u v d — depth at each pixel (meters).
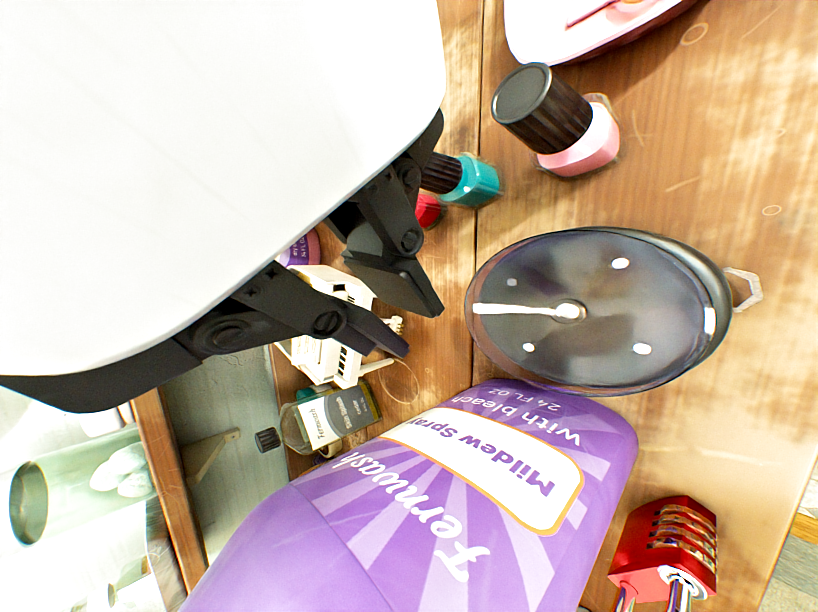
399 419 0.300
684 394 0.129
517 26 0.132
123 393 0.051
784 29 0.093
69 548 0.303
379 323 0.085
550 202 0.155
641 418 0.143
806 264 0.099
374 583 0.066
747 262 0.108
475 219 0.191
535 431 0.125
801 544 0.658
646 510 0.143
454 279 0.212
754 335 0.111
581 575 0.081
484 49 0.165
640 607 0.160
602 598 0.175
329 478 0.104
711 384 0.122
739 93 0.102
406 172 0.074
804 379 0.104
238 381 0.391
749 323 0.111
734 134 0.105
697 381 0.125
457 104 0.184
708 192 0.112
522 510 0.087
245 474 0.418
